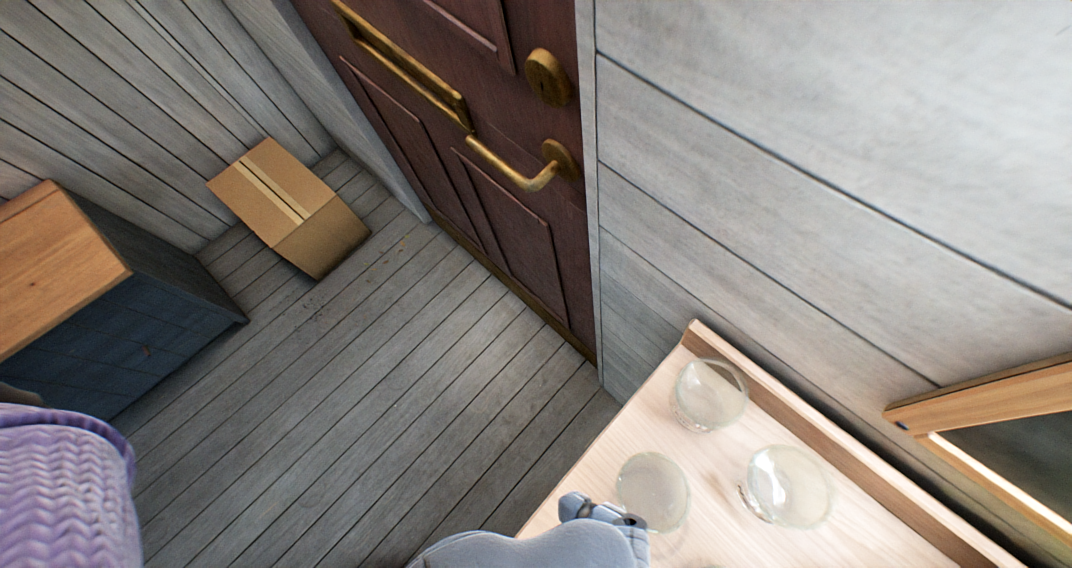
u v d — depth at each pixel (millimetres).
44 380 1382
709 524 530
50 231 1375
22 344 1261
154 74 1464
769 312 447
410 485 1450
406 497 1438
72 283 1303
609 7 322
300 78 1467
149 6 1375
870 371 405
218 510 1493
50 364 1364
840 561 508
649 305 662
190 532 1479
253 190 1632
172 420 1620
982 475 380
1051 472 338
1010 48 197
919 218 271
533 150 653
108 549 172
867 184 277
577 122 515
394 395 1563
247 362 1669
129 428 1626
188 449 1576
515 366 1553
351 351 1641
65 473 206
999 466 368
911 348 351
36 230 1381
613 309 801
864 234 304
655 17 300
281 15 1051
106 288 1301
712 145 341
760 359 533
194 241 1838
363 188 1910
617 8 317
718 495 539
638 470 557
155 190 1646
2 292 1312
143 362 1542
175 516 1502
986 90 211
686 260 489
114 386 1530
